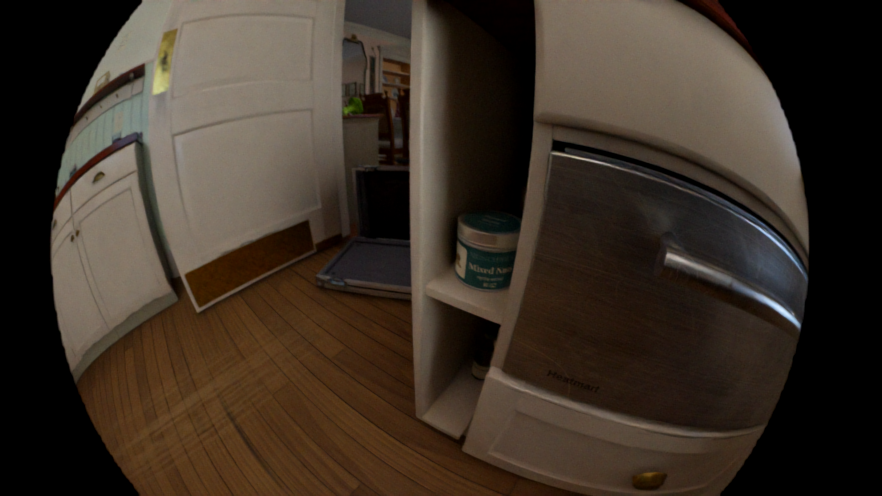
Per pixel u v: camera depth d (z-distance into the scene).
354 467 0.485
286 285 1.169
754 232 0.085
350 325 0.963
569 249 0.205
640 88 0.120
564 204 0.194
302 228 1.335
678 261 0.108
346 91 3.662
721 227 0.112
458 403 0.568
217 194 0.882
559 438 0.303
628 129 0.141
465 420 0.524
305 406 0.630
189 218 0.792
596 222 0.183
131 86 0.429
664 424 0.192
